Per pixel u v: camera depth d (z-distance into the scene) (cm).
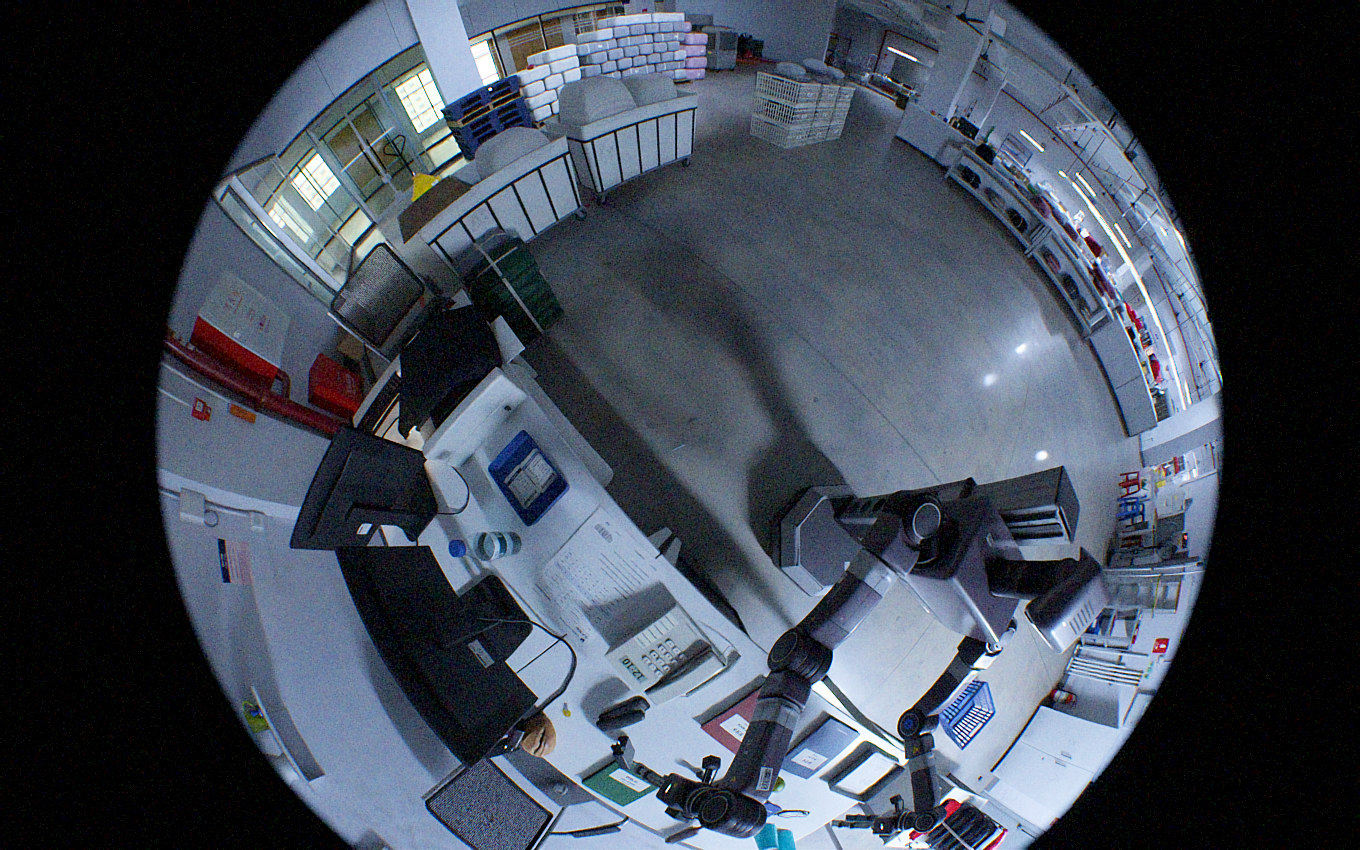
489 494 68.6
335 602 61.1
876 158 253.9
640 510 140.6
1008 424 151.2
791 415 152.8
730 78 373.6
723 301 172.2
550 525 66.9
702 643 56.4
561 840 41.5
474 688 32.8
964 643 40.9
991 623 30.2
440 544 64.4
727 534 137.4
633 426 151.6
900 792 74.1
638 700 54.3
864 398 155.6
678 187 208.8
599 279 178.3
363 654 57.8
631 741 50.8
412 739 44.8
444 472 70.0
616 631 60.2
